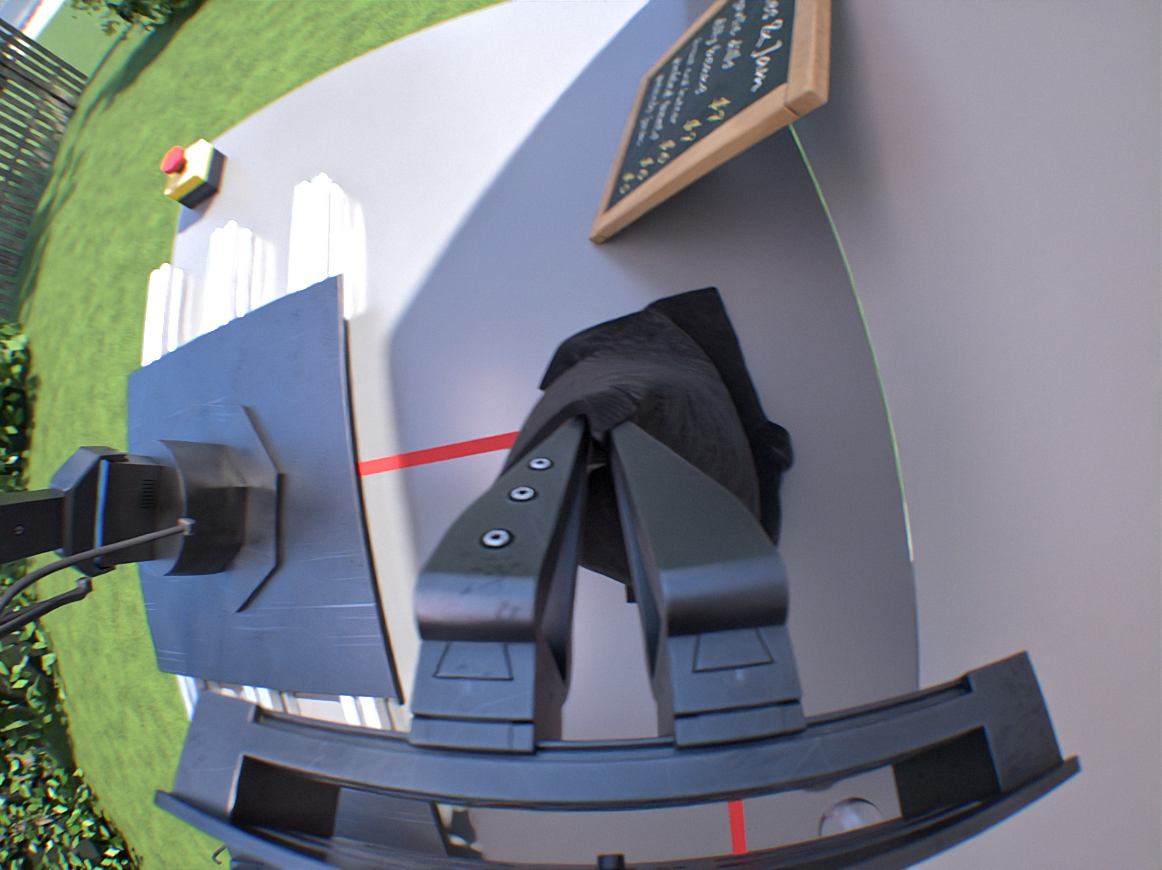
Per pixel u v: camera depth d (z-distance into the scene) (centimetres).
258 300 46.2
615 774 5.5
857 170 29.6
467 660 6.8
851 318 36.1
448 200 43.0
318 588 36.8
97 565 25.5
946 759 5.6
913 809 6.1
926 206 22.9
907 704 5.7
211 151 47.5
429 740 5.9
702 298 37.4
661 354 33.2
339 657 36.0
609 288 39.6
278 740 5.8
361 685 35.4
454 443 40.6
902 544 33.9
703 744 5.7
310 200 42.3
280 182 47.7
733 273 38.0
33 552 17.8
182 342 48.3
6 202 180.3
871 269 32.4
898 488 34.3
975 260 19.9
